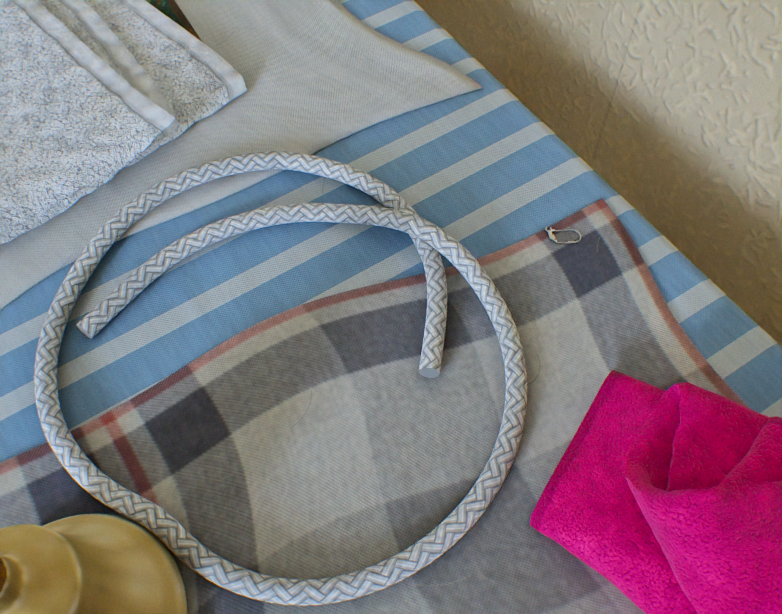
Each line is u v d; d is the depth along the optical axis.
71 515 0.310
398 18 0.467
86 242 0.381
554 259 0.371
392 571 0.288
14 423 0.333
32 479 0.318
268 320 0.356
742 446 0.291
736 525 0.258
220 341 0.352
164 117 0.398
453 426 0.328
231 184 0.399
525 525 0.306
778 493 0.265
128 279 0.360
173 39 0.445
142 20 0.454
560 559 0.298
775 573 0.256
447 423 0.329
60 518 0.310
